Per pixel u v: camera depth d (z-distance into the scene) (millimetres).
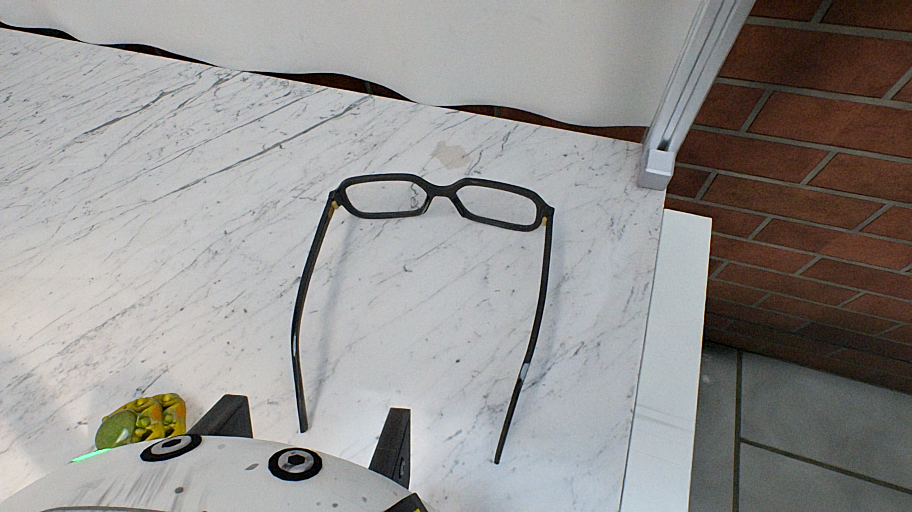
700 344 235
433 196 269
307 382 239
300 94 361
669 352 234
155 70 394
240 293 271
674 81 236
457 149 316
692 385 225
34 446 234
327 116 345
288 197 306
